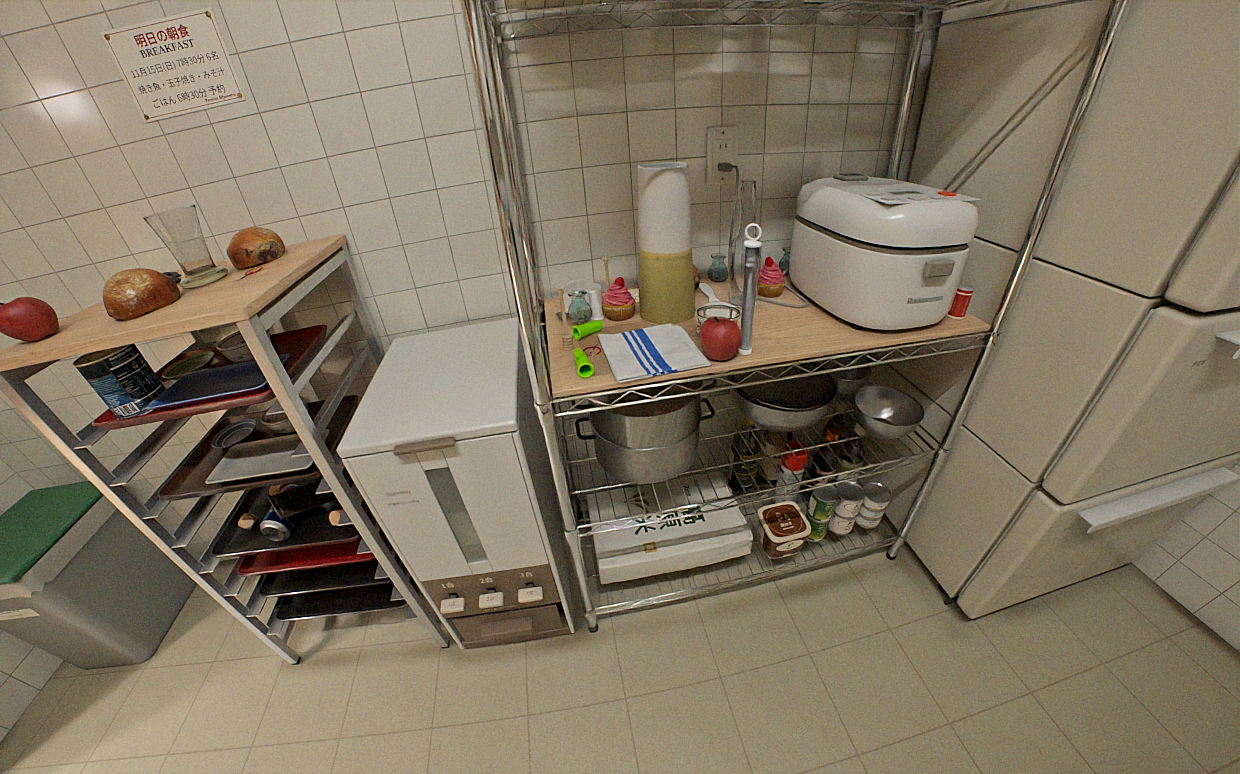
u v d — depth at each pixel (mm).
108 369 584
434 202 852
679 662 997
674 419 844
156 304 564
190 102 666
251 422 885
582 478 1342
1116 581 990
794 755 806
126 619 992
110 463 1047
